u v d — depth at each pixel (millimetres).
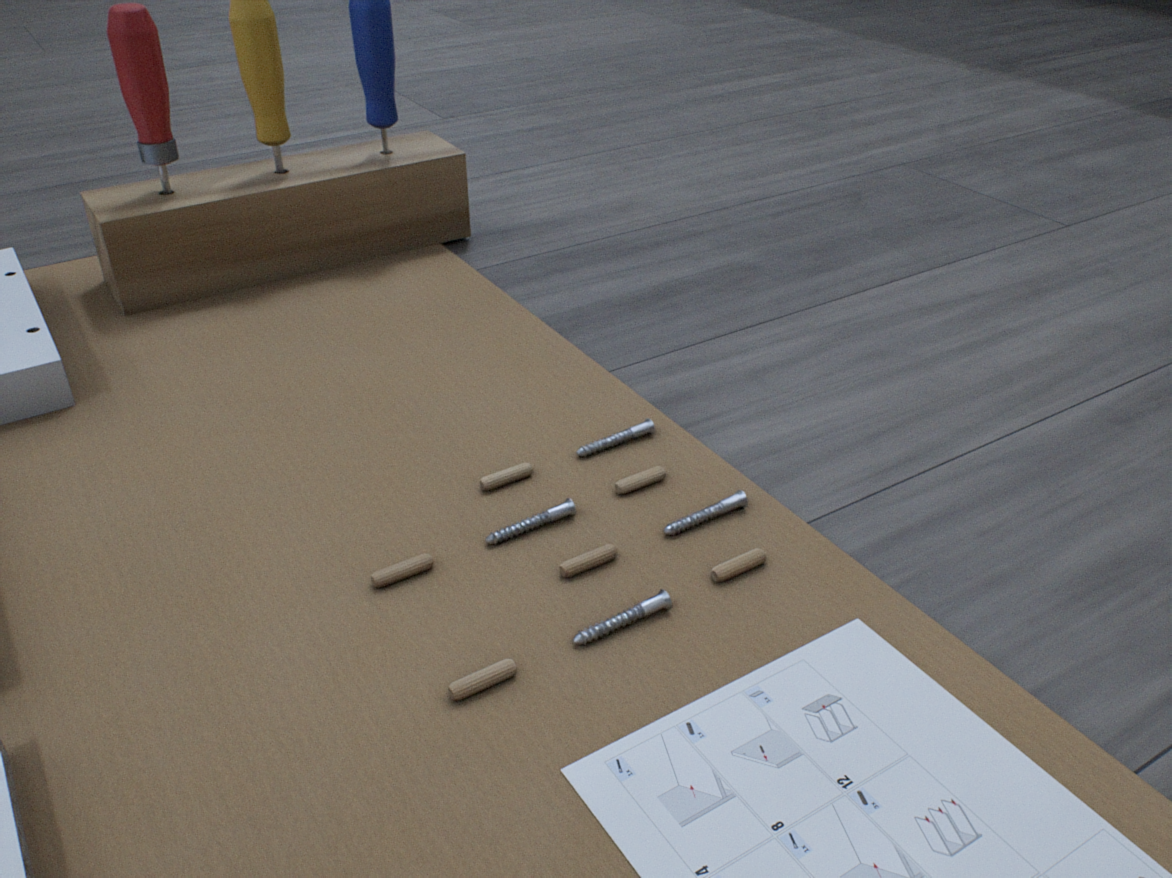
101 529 537
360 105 1198
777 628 476
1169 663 463
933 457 598
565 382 662
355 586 500
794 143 1080
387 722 430
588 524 540
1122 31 1514
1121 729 432
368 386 658
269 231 769
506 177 994
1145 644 473
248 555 520
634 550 523
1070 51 1412
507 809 394
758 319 744
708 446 608
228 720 431
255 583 502
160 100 709
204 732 426
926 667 456
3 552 522
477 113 1171
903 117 1157
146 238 724
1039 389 662
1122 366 687
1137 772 413
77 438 609
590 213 916
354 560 516
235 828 388
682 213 916
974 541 535
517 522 531
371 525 540
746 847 380
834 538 537
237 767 411
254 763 413
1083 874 371
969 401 650
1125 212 917
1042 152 1055
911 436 617
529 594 495
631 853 378
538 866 374
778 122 1142
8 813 374
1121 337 721
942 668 455
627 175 999
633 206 930
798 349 707
